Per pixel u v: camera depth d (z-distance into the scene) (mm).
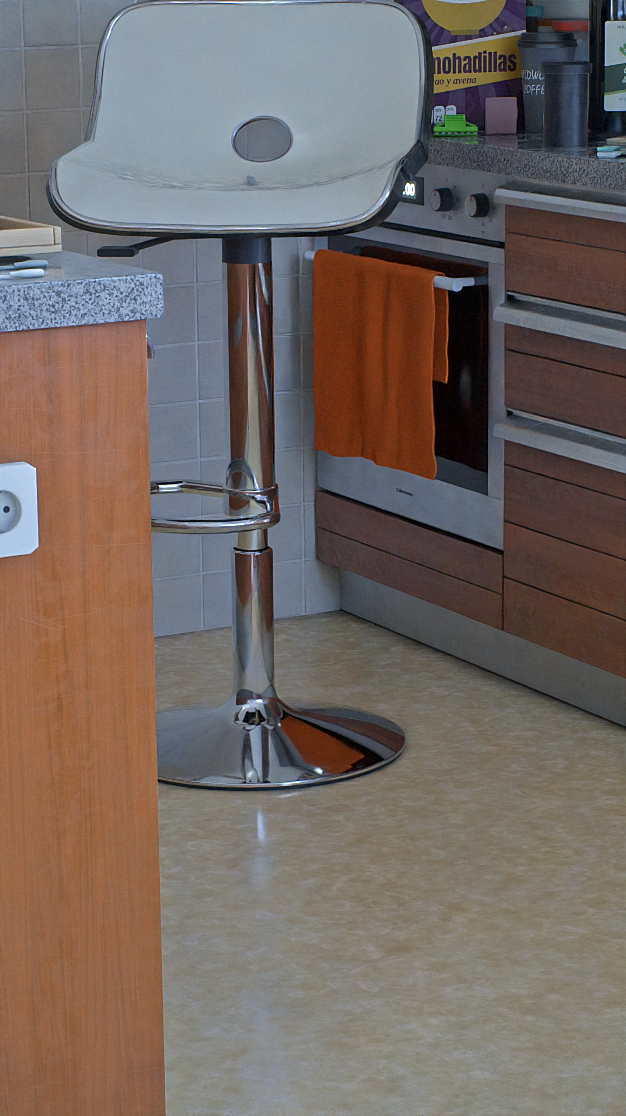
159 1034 2707
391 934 3457
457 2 4549
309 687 4551
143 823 2654
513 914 3520
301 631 4903
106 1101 2692
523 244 4298
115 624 2599
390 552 4762
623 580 4172
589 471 4216
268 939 3445
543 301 4298
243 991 3281
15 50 4549
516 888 3613
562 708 4416
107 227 3857
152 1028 2701
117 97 4196
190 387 4818
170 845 3794
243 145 4779
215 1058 3091
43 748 2588
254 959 3380
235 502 4121
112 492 2572
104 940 2657
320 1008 3228
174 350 4789
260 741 4125
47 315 2497
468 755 4179
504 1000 3245
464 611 4575
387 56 4156
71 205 3865
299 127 4189
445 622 4730
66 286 2500
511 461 4400
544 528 4341
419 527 4668
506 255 4342
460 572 4572
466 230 4441
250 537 4144
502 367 4394
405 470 4578
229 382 4092
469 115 4598
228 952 3404
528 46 4515
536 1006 3226
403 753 4192
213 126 4206
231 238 4040
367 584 4945
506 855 3738
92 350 2535
